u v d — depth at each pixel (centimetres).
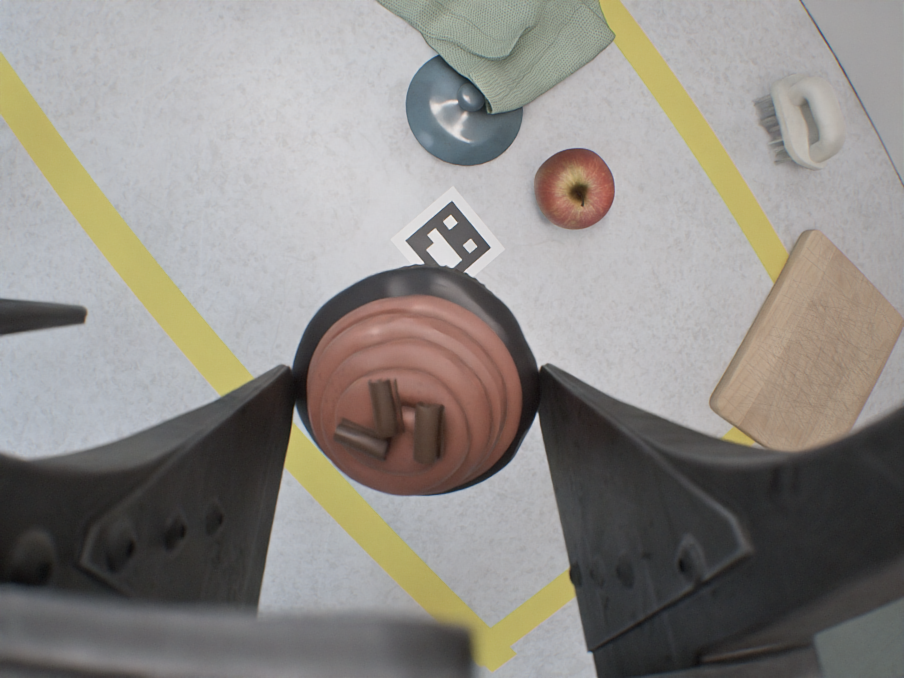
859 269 49.7
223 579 9.2
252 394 11.0
